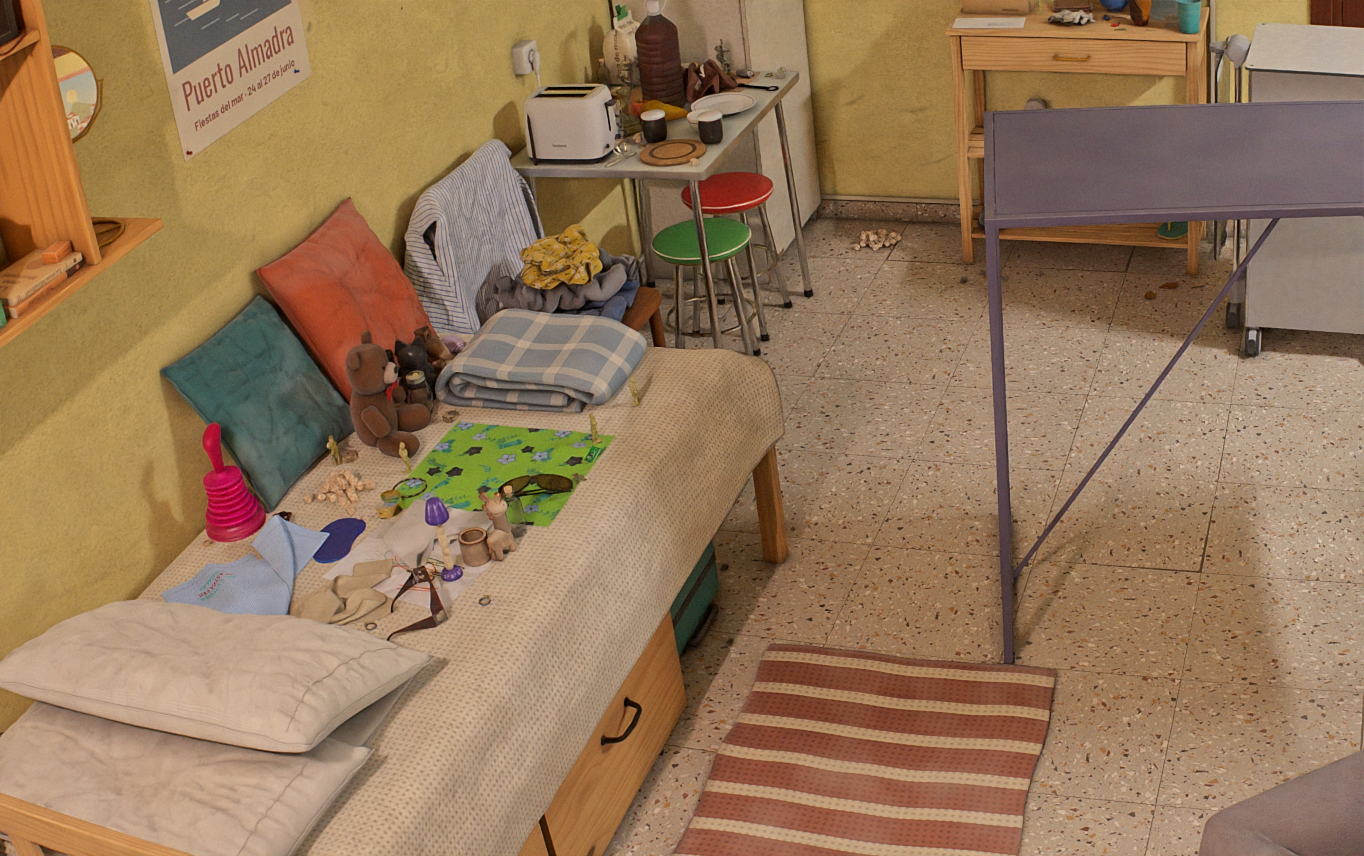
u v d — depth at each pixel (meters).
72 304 2.825
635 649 3.108
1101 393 4.598
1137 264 5.324
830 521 4.123
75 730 2.382
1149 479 4.188
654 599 3.188
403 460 3.275
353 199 3.770
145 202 3.020
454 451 3.351
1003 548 3.427
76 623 2.505
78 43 2.777
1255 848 2.045
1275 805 2.116
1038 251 5.463
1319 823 2.102
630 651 3.084
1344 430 4.322
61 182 2.516
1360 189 3.107
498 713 2.656
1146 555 3.893
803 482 4.295
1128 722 3.362
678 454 3.374
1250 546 3.889
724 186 4.954
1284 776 3.166
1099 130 3.468
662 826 3.172
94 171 2.860
